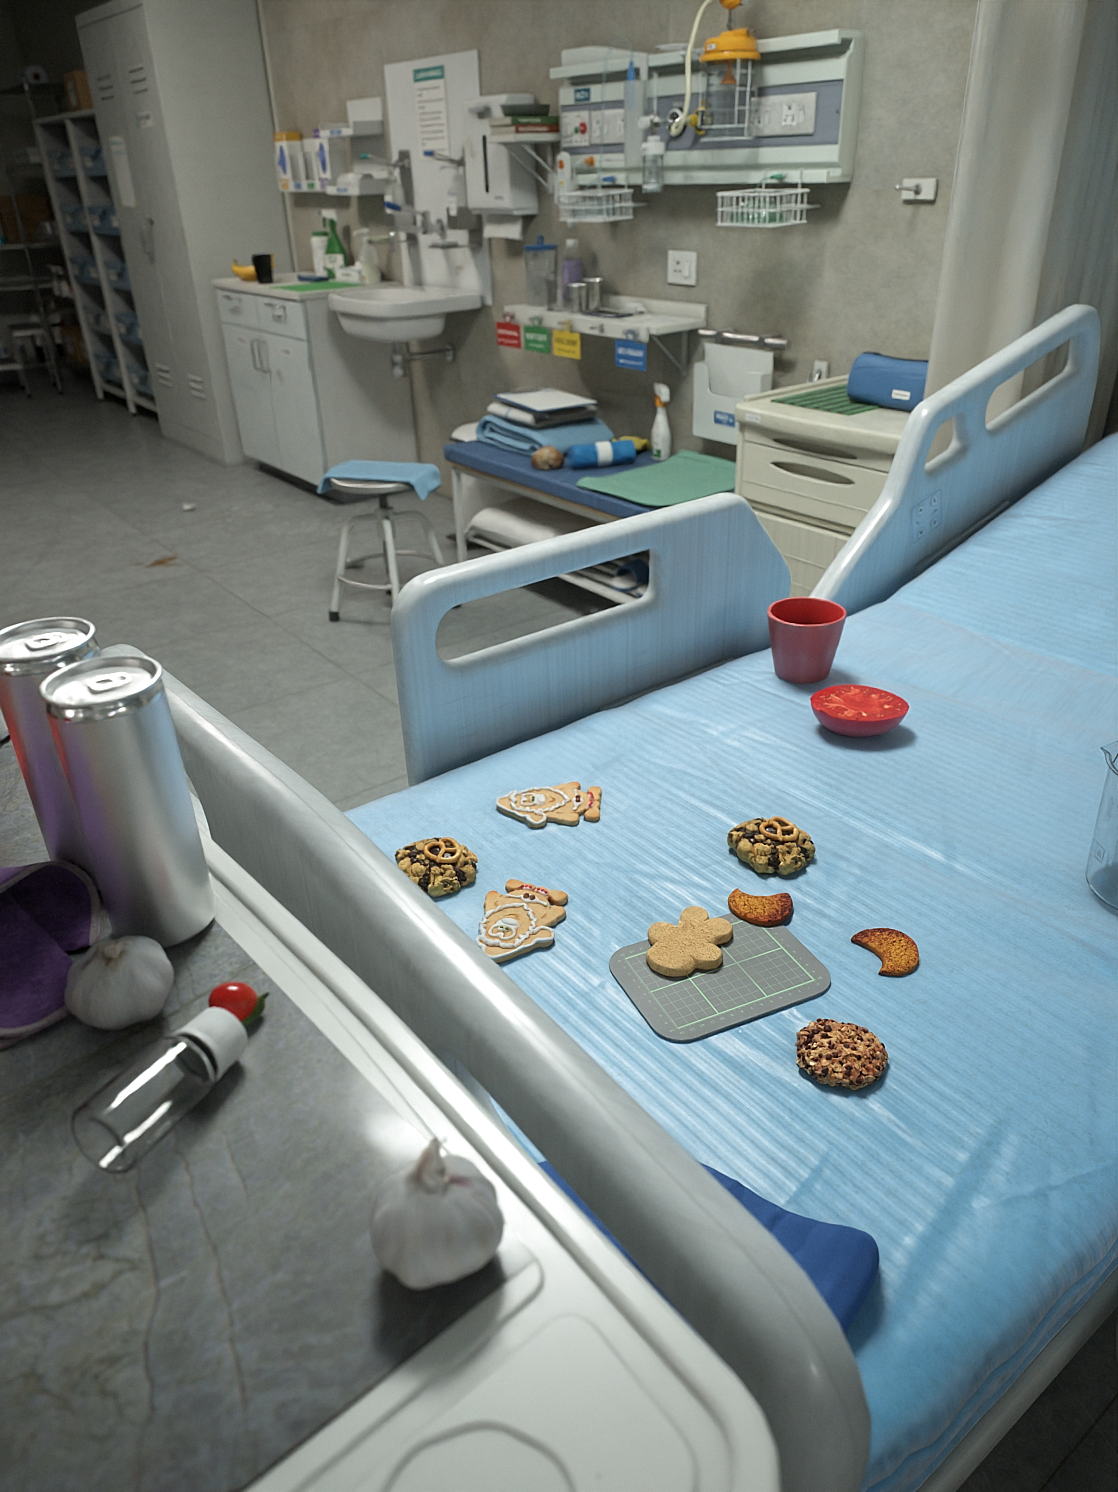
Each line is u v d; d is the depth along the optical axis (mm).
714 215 2978
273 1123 479
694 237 3061
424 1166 399
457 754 1380
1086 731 1343
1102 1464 1172
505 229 3629
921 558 1872
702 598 1558
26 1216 440
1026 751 1306
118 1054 520
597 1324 395
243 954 584
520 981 967
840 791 1235
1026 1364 719
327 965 571
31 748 586
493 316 3953
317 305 4203
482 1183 409
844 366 2795
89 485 5022
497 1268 413
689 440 3342
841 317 2755
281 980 565
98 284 6158
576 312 3326
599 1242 420
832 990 944
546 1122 498
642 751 1338
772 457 2443
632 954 990
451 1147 468
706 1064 872
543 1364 380
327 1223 433
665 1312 394
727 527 1534
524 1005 544
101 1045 526
